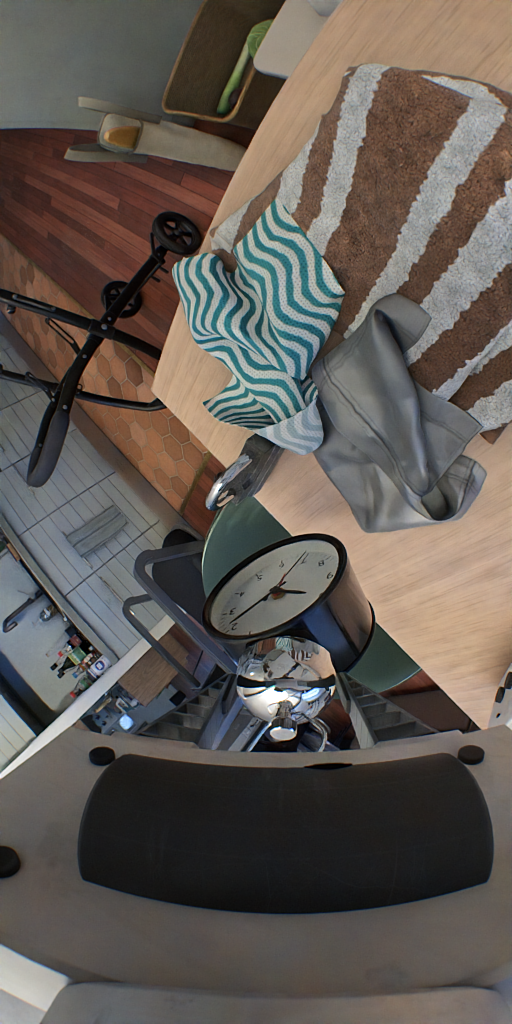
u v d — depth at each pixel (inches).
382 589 14.03
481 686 13.49
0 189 53.71
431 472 9.70
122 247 46.50
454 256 4.98
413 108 3.03
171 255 42.84
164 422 65.99
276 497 14.77
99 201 42.66
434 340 6.67
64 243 53.20
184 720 4.18
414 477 9.06
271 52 9.64
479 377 6.92
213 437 15.00
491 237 4.20
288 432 10.29
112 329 29.73
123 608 50.54
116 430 79.12
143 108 21.73
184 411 15.17
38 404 76.20
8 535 58.29
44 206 49.74
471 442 8.71
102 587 63.45
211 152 24.59
